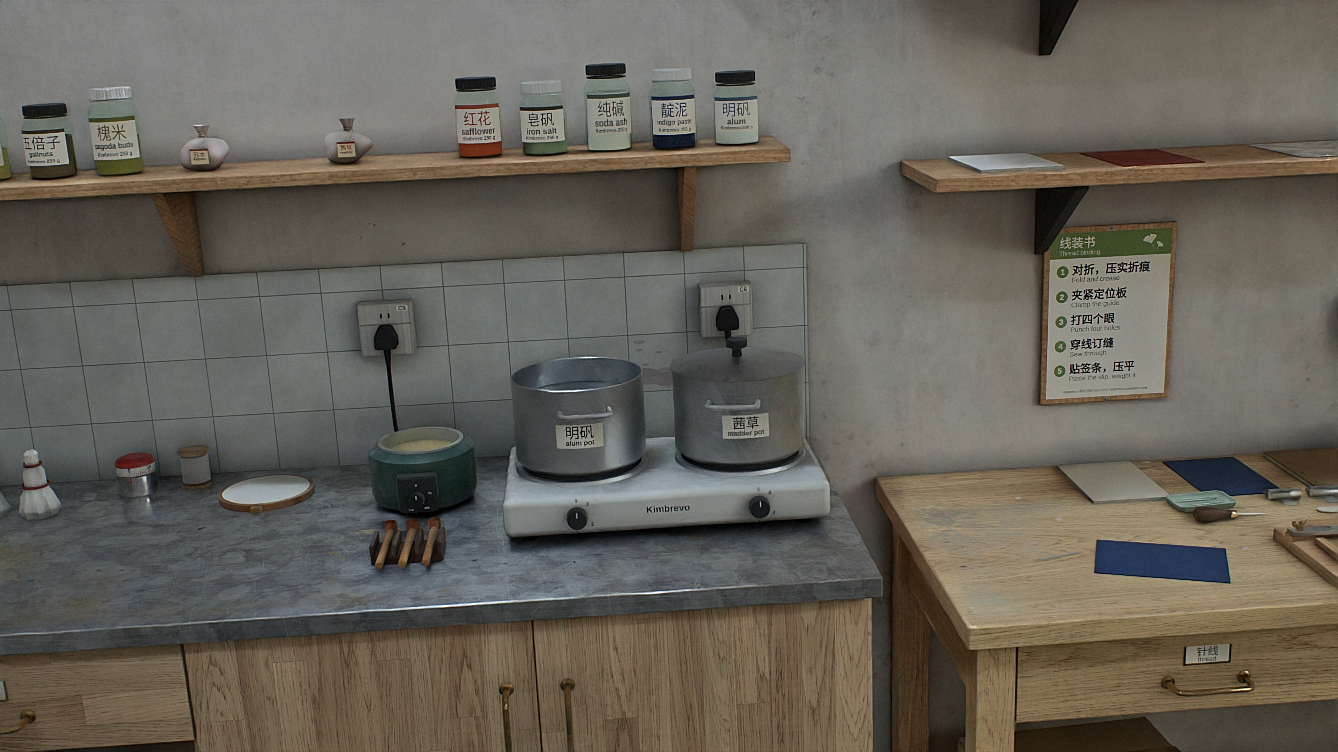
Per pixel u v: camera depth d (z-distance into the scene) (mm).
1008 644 1926
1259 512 2272
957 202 2400
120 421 2387
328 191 2321
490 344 2398
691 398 2090
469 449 2214
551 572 1948
